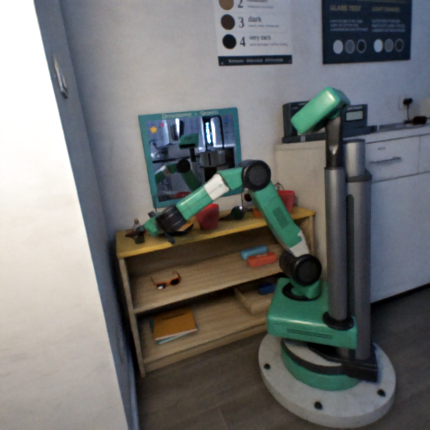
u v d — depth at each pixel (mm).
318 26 1500
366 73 1647
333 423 869
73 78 1097
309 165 1285
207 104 1381
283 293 1049
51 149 590
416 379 1002
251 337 1310
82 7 1153
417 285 1391
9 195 580
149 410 1007
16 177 578
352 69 1612
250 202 1549
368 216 819
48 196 602
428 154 1263
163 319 1357
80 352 681
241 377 1097
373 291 1301
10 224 589
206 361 1198
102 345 696
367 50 1609
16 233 595
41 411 676
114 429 745
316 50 1520
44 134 581
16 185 581
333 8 1497
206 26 1319
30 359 648
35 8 553
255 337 1307
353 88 1636
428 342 1162
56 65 652
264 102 1475
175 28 1277
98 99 1226
